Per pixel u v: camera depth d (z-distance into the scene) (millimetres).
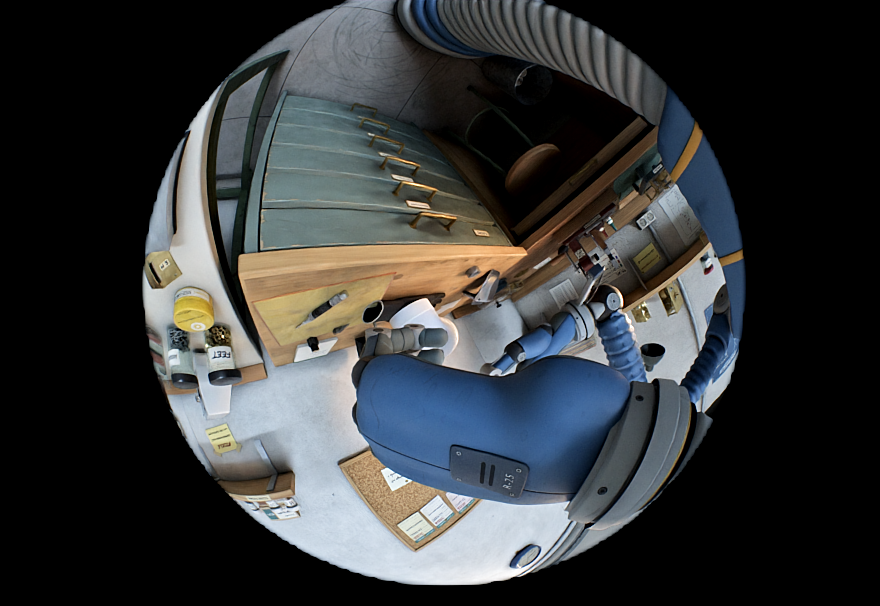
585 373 73
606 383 67
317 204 301
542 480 62
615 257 930
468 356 938
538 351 332
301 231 252
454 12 233
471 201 690
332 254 240
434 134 1016
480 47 409
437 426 89
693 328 592
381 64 545
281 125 337
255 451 292
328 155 372
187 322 121
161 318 90
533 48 263
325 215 292
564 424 63
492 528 467
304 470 351
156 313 76
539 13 115
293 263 202
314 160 338
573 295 1133
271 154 275
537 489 63
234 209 571
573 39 148
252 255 172
